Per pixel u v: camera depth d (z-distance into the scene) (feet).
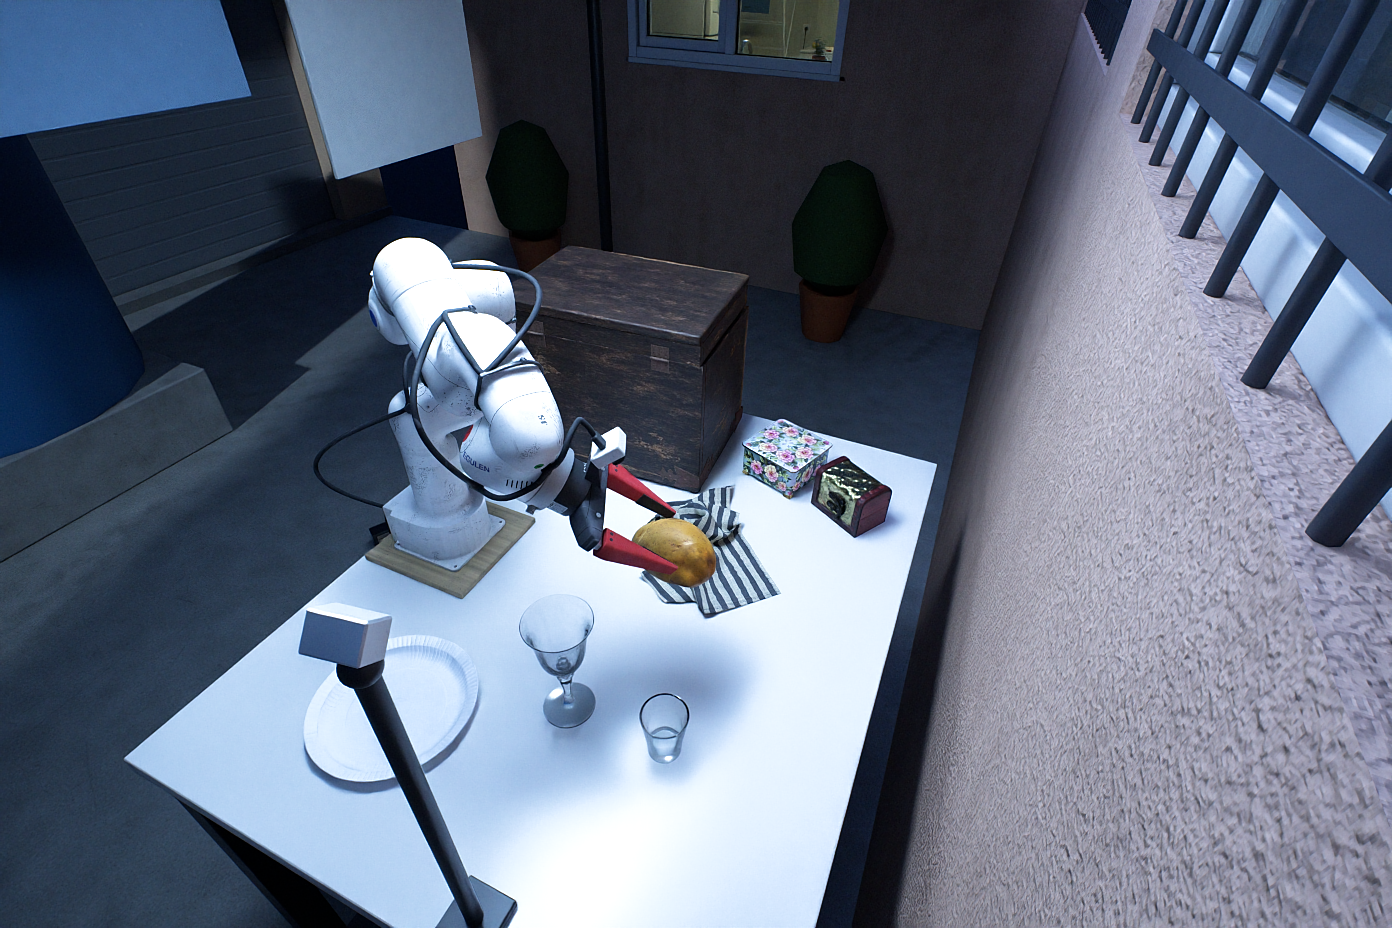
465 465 2.287
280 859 2.422
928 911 2.279
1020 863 1.460
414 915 2.269
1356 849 0.579
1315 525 0.820
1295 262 1.292
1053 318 3.359
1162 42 2.630
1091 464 1.823
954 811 2.323
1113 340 1.976
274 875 3.348
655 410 3.795
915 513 3.976
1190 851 0.828
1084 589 1.564
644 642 3.185
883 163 11.511
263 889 3.393
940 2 9.993
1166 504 1.219
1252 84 1.519
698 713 2.898
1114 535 1.460
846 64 10.922
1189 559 1.061
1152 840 0.927
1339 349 1.063
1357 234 0.875
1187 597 1.031
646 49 12.047
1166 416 1.349
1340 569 0.786
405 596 3.367
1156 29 2.886
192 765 2.656
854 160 11.670
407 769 1.614
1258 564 0.859
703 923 2.274
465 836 2.474
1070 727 1.390
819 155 11.856
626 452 4.059
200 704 2.866
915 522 3.913
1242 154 1.849
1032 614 2.007
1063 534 1.910
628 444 4.016
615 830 2.505
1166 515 1.204
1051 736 1.497
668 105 12.436
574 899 2.321
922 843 2.788
